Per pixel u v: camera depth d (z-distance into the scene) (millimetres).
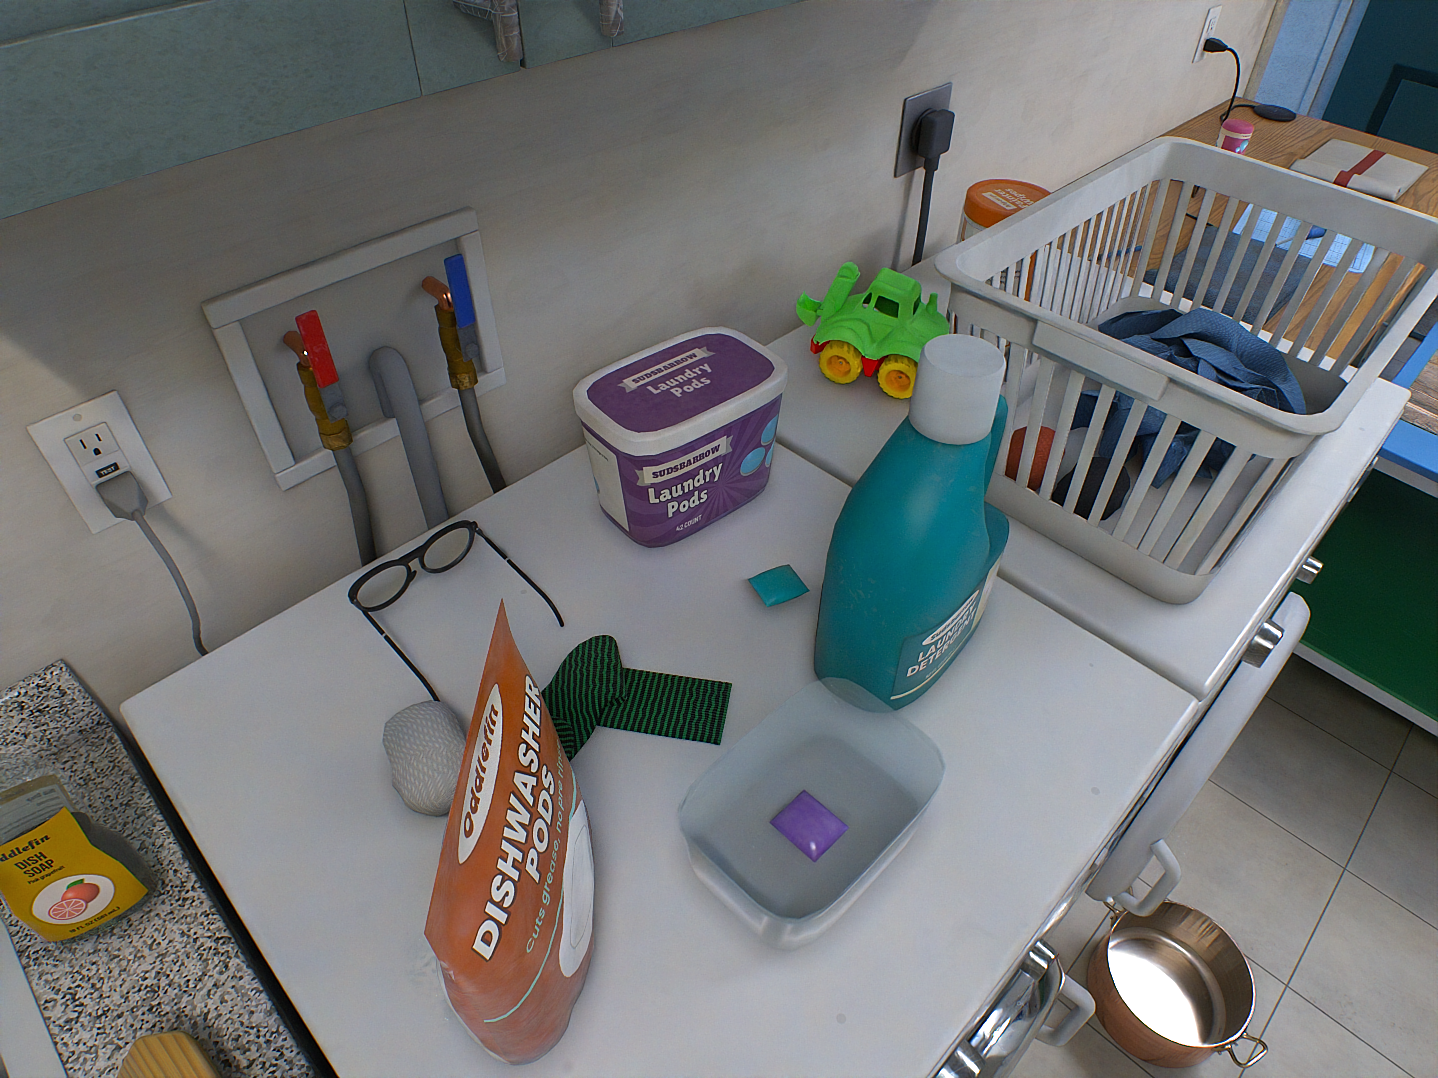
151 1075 566
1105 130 1778
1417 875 1663
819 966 604
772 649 806
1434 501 2131
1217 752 1034
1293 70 3021
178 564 807
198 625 757
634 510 858
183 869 714
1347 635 1814
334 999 581
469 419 925
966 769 718
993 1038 751
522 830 486
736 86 1008
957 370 600
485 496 1051
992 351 618
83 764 782
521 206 884
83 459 692
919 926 625
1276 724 1921
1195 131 2026
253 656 789
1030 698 770
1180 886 1653
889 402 1086
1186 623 834
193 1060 574
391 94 423
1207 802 1782
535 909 484
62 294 631
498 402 993
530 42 461
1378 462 1532
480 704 473
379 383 846
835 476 1002
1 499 667
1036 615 840
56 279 623
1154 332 1065
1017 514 925
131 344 684
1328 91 2977
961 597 699
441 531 831
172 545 793
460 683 773
